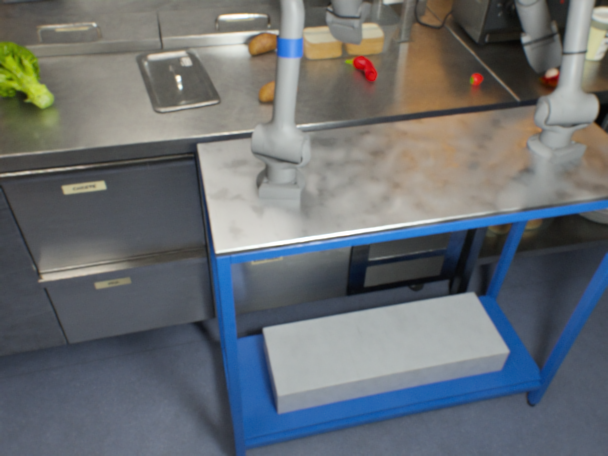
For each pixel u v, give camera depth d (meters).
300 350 1.697
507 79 1.623
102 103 1.476
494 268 2.309
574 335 1.603
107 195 1.471
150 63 1.640
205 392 1.866
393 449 1.743
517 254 2.055
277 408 1.637
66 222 1.499
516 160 1.308
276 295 1.899
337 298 2.170
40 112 1.435
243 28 1.754
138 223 1.556
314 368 1.653
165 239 1.617
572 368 1.976
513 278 2.272
